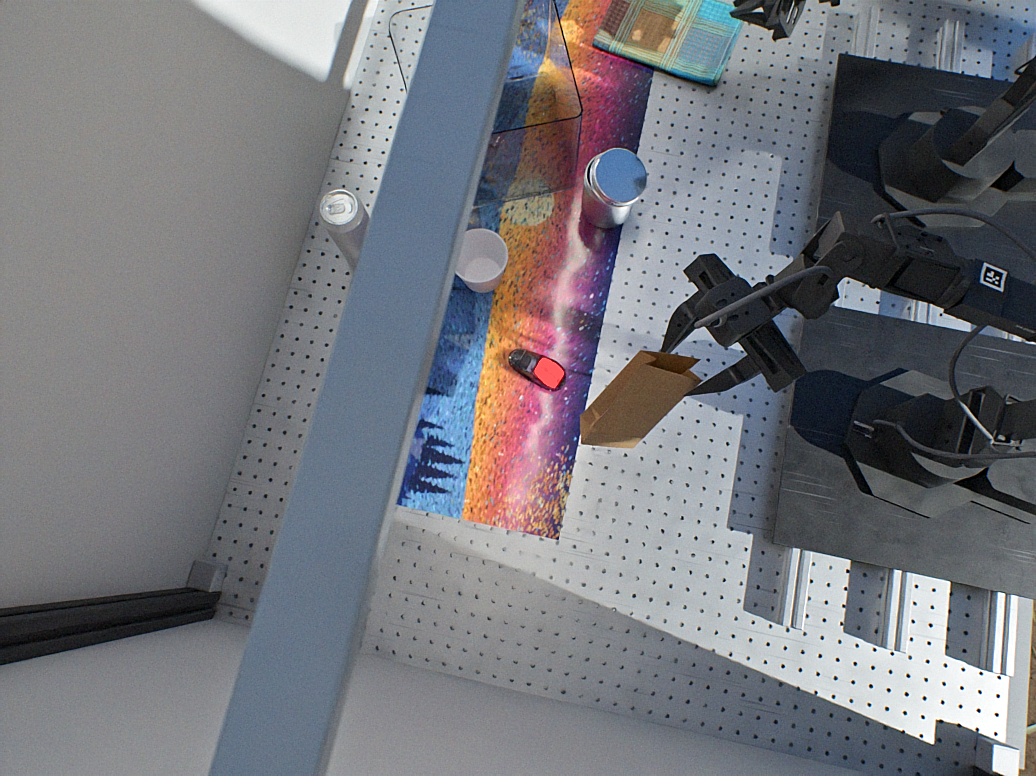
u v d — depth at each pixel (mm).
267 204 1004
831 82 1200
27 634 655
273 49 933
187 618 939
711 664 991
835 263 590
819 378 1045
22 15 550
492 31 291
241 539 1043
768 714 975
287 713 233
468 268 1130
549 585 1020
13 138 565
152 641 816
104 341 722
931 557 984
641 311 1113
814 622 1001
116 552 818
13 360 611
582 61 1217
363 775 549
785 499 1006
